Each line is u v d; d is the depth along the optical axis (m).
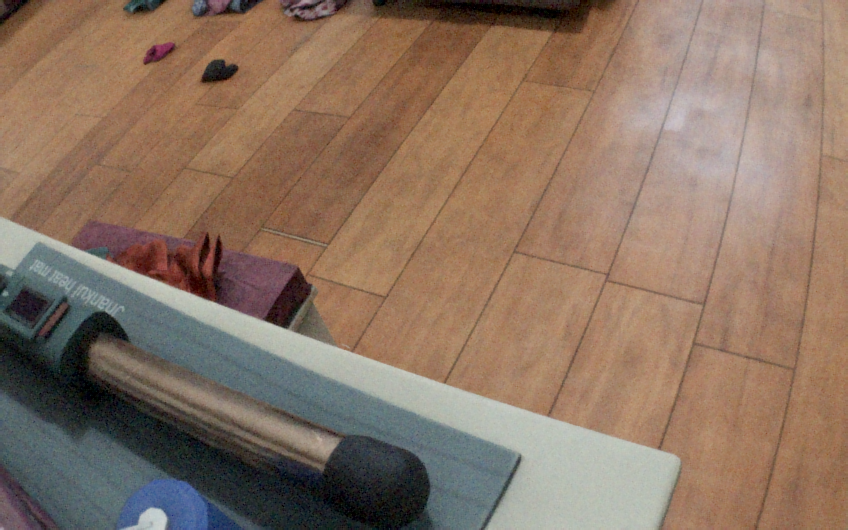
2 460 0.305
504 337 1.213
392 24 2.038
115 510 0.275
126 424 0.305
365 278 1.376
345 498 0.226
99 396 0.315
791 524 0.864
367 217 1.489
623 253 1.275
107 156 1.936
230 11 2.414
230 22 2.342
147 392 0.273
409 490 0.223
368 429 0.279
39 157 2.069
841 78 1.473
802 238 1.195
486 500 0.247
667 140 1.449
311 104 1.833
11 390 0.337
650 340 1.140
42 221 1.804
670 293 1.192
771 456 0.945
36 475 0.295
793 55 1.567
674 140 1.445
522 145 1.535
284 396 0.298
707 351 1.097
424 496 0.233
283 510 0.261
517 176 1.472
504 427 0.270
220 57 2.167
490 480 0.253
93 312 0.303
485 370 1.178
